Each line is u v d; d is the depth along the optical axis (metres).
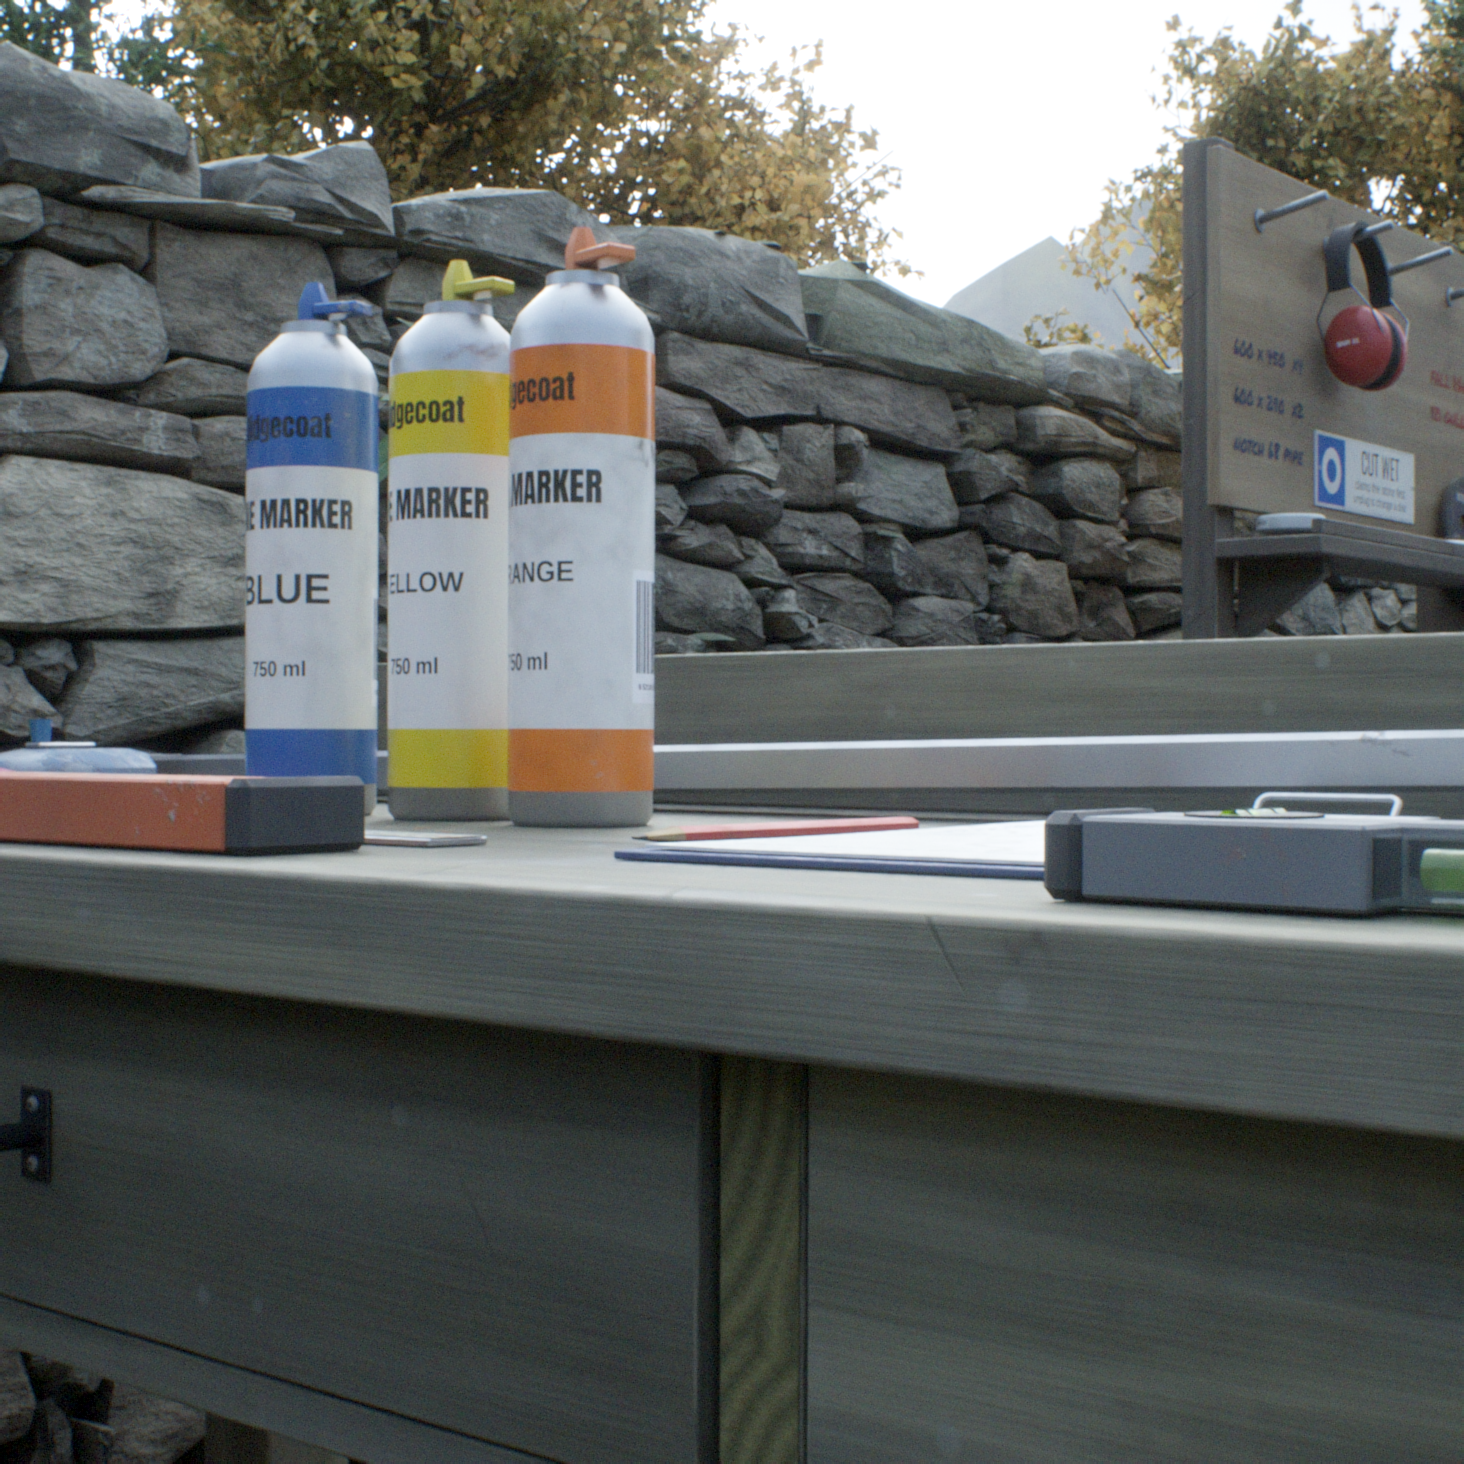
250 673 1.111
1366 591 3.615
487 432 1.050
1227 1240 0.506
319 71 28.329
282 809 0.750
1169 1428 0.515
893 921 0.524
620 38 28.796
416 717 1.049
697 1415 0.609
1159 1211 0.517
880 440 2.616
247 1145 0.735
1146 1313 0.519
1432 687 1.035
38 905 0.752
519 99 30.325
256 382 1.108
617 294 0.995
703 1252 0.611
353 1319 0.701
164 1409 1.723
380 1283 0.692
